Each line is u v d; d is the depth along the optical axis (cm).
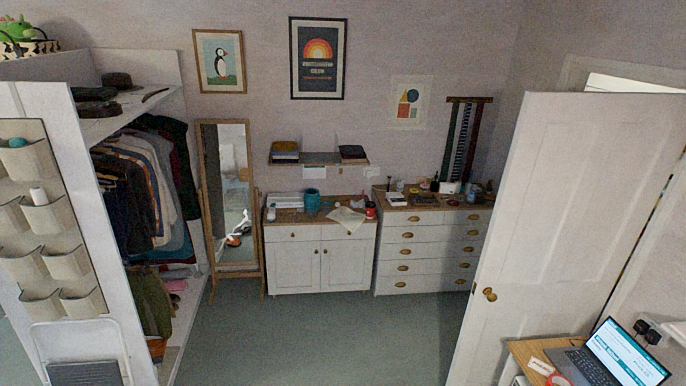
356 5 247.0
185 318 265.9
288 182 303.0
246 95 266.4
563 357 172.7
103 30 237.0
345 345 265.4
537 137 143.5
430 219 278.8
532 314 192.4
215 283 311.0
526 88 258.3
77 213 147.5
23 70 177.9
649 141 151.7
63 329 174.5
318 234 274.1
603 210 166.3
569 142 147.6
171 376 223.3
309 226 269.9
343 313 294.0
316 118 280.3
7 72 168.0
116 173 189.5
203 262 324.9
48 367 175.9
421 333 278.0
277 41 251.8
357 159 273.6
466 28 262.0
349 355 257.7
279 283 292.9
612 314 188.9
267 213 267.2
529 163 148.6
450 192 297.4
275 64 258.7
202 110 267.8
